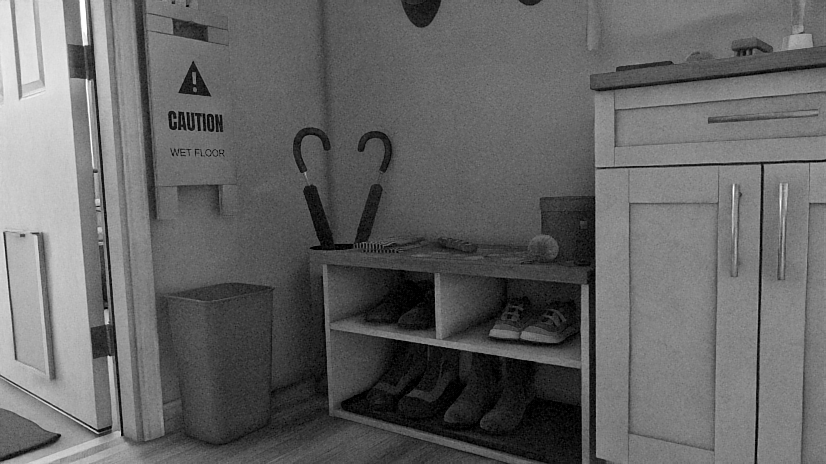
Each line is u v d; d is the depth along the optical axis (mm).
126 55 1629
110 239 1683
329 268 1814
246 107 1970
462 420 1667
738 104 1138
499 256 1620
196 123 1759
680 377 1243
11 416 1903
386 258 1662
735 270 1120
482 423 1623
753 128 1127
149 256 1696
